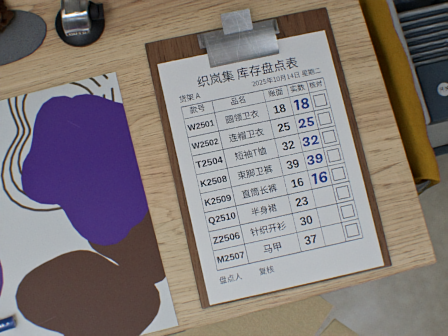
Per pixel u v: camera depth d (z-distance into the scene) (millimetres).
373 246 984
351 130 1011
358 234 987
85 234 987
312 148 1004
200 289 975
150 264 982
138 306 973
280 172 999
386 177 1006
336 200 994
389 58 1122
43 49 1028
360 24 1039
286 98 1015
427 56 1327
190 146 1002
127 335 967
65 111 1013
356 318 1762
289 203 992
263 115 1010
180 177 998
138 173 1001
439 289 1775
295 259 981
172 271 982
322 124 1010
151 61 1023
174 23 1036
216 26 1036
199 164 999
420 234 994
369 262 981
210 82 1017
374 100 1022
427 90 1315
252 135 1006
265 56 1023
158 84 1018
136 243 986
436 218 1802
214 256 980
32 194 994
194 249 983
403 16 1368
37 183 997
